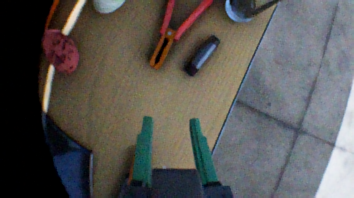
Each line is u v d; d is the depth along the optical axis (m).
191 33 0.331
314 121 1.548
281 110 1.427
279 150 1.391
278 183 1.365
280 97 1.433
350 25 1.864
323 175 1.551
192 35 0.332
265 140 1.352
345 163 1.676
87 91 0.240
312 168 1.506
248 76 1.342
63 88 0.212
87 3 0.240
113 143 0.254
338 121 1.666
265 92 1.385
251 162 1.292
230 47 0.361
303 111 1.510
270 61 1.424
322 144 1.568
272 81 1.417
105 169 0.238
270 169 1.347
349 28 1.851
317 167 1.529
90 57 0.246
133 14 0.286
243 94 1.315
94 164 0.229
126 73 0.277
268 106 1.385
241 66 0.367
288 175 1.405
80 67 0.235
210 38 0.329
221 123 0.341
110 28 0.266
